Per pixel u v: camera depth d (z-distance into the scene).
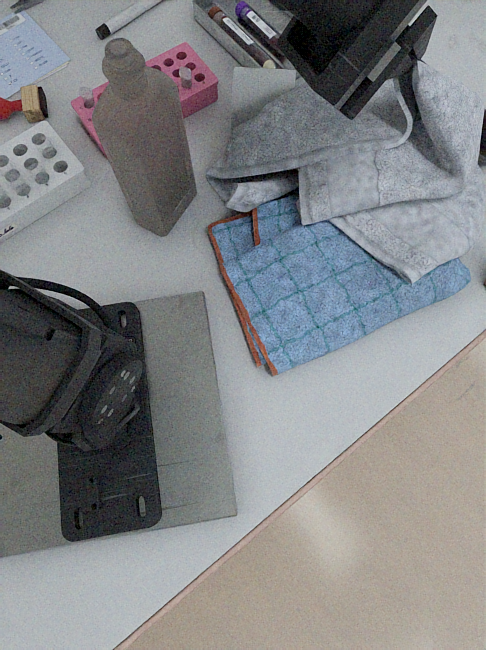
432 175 0.403
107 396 0.272
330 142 0.414
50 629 0.361
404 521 1.165
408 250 0.403
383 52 0.276
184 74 0.494
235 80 0.449
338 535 1.157
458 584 1.120
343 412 0.409
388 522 1.165
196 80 0.501
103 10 0.561
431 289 0.407
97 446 0.299
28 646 0.357
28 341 0.199
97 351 0.244
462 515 1.168
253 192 0.423
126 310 0.414
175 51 0.504
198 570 0.372
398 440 1.226
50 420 0.234
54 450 0.387
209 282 0.449
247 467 0.396
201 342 0.414
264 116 0.424
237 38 0.531
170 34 0.548
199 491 0.376
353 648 1.083
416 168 0.404
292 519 1.170
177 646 1.089
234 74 0.451
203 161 0.492
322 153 0.412
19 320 0.194
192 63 0.500
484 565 1.132
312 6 0.257
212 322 0.437
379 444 1.224
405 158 0.406
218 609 1.111
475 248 0.456
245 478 0.393
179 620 1.105
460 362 1.289
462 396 1.260
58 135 0.505
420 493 1.185
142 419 0.382
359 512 1.173
